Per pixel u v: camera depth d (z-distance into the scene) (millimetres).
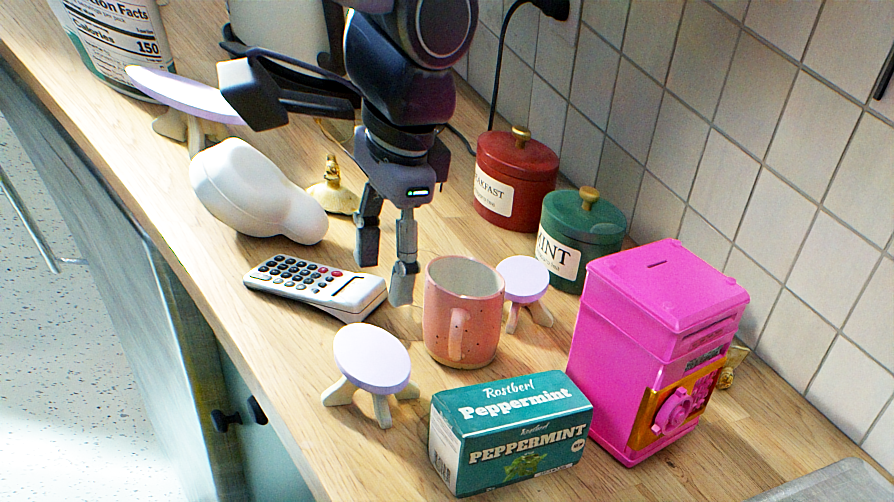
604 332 663
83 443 1650
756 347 963
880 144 754
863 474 841
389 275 848
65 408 1702
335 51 1008
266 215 780
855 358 847
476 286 772
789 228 868
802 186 838
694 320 623
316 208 816
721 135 908
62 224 2122
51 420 1672
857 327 833
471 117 1230
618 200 1094
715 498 740
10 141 2295
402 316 801
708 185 947
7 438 1617
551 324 867
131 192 808
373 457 645
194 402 1040
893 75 728
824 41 773
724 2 856
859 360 844
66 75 913
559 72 1115
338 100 472
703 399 766
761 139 864
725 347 722
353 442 651
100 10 877
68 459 1614
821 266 848
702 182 953
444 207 996
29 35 939
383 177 504
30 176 2219
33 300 1902
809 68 794
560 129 1153
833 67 772
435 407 609
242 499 1204
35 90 929
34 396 1705
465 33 448
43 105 976
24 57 907
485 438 598
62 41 957
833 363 873
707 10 877
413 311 813
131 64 909
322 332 743
